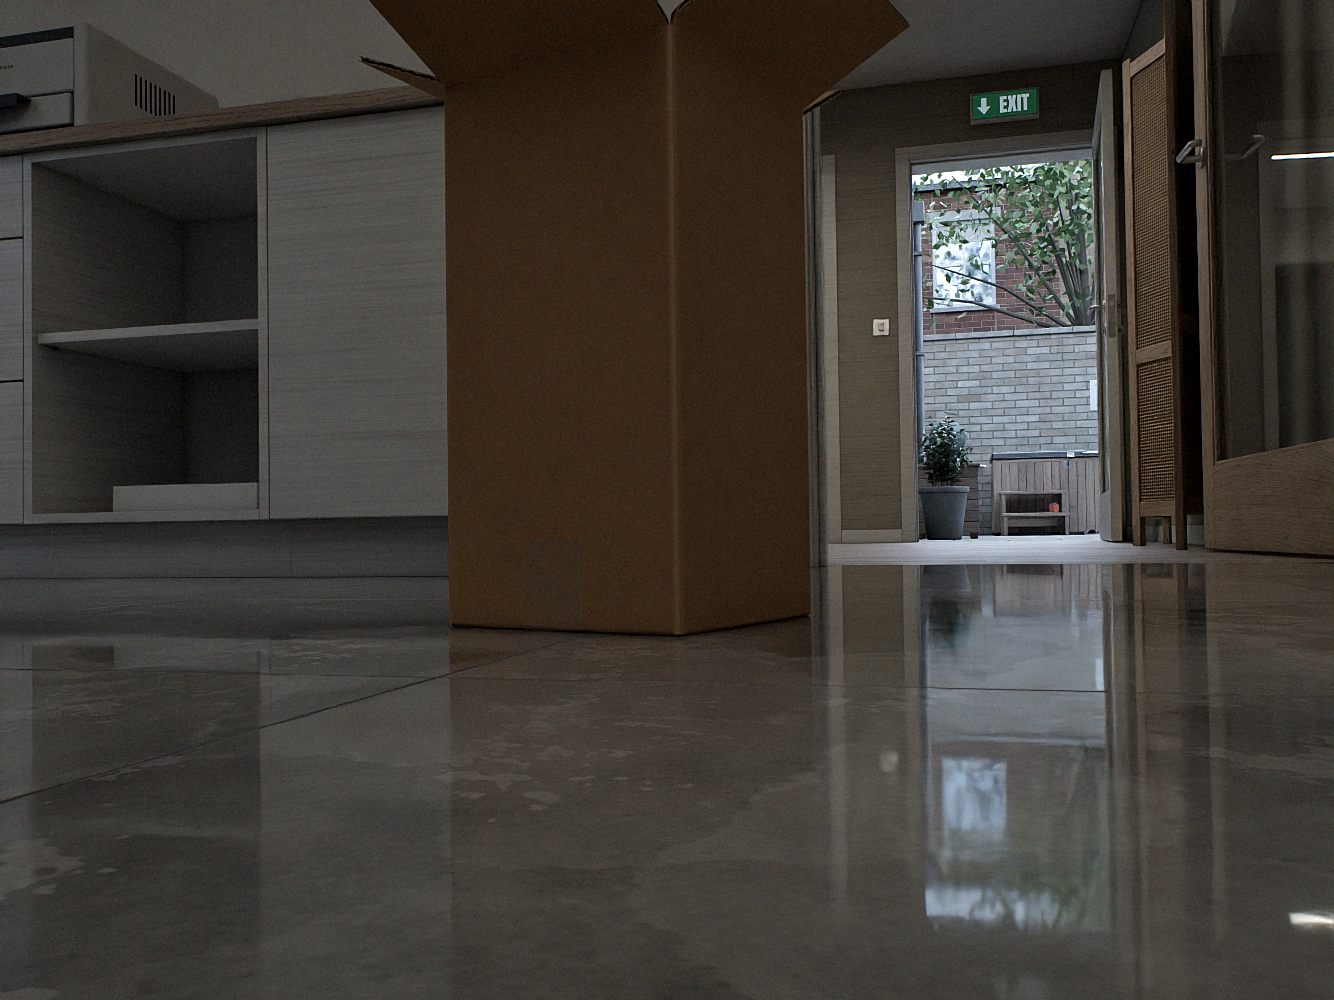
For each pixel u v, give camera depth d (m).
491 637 0.729
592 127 0.753
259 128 1.882
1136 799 0.273
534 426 0.777
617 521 0.738
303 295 1.855
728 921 0.191
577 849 0.236
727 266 0.776
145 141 1.939
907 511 5.839
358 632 0.783
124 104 2.067
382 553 1.881
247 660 0.613
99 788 0.301
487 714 0.415
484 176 0.804
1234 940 0.179
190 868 0.227
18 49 2.016
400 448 1.805
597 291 0.749
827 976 0.167
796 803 0.273
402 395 1.805
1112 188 4.725
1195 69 2.922
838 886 0.209
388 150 1.820
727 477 0.769
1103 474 5.519
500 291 0.795
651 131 0.728
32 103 2.002
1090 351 10.917
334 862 0.229
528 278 0.781
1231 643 0.630
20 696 0.483
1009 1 5.006
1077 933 0.183
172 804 0.282
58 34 1.997
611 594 0.740
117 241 2.200
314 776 0.312
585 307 0.754
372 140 1.828
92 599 1.280
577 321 0.758
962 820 0.255
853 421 5.933
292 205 1.863
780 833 0.246
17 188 2.005
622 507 0.736
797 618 0.853
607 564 0.742
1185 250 3.176
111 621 0.925
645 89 0.731
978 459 11.161
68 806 0.281
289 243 1.863
